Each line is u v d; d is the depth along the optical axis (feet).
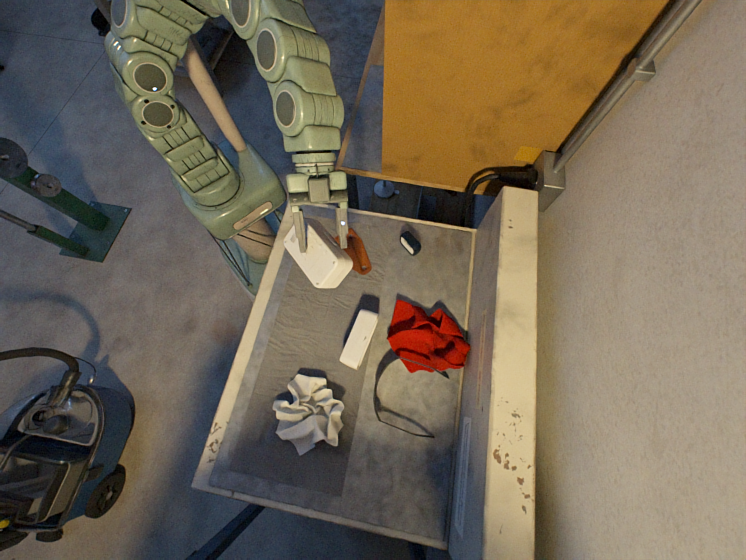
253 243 4.546
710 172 1.237
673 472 1.170
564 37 1.780
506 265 2.091
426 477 2.224
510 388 1.817
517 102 2.200
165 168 6.895
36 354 3.849
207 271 6.022
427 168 3.002
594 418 1.636
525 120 2.320
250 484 2.213
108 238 6.247
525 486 1.645
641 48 1.793
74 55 8.203
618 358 1.544
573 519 1.657
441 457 2.268
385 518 2.139
